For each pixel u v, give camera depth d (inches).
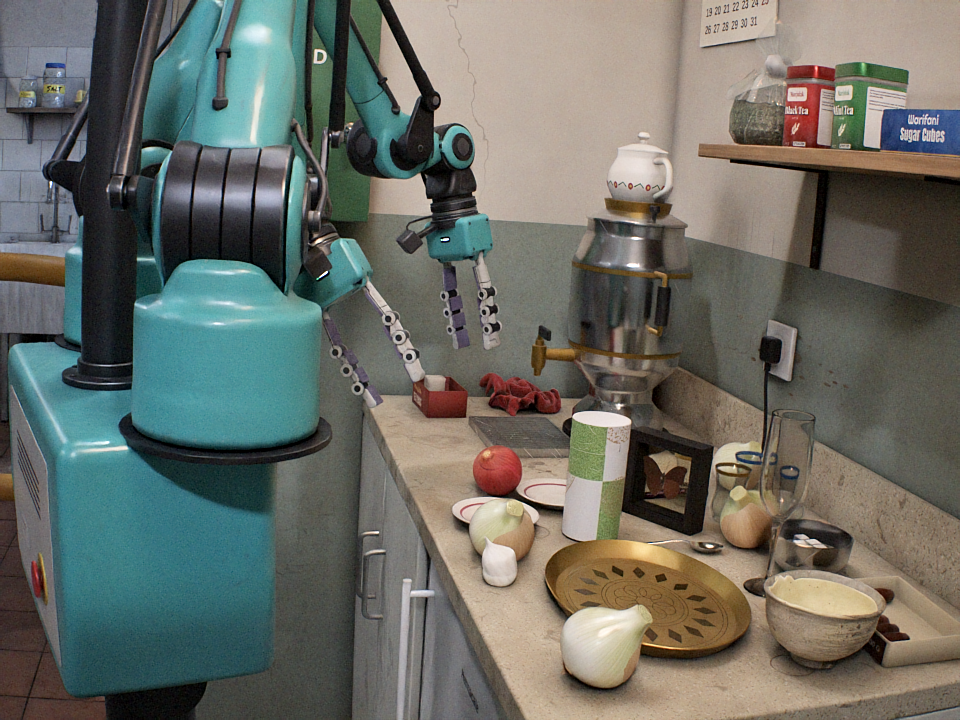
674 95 79.91
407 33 74.41
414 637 56.17
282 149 29.10
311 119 40.86
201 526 30.52
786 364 61.91
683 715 34.69
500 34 75.94
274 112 29.77
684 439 53.96
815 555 46.33
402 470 60.92
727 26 70.44
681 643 40.15
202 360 27.90
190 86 41.11
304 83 39.76
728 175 70.99
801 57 60.91
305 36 38.39
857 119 46.64
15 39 173.87
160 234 28.29
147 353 28.55
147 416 28.80
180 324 27.79
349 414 79.14
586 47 77.59
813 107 50.89
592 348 66.79
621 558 49.06
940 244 47.71
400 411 74.54
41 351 39.38
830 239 57.95
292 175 28.74
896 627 40.65
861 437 54.26
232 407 28.26
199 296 28.14
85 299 34.51
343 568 81.49
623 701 35.59
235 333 27.90
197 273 28.07
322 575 81.22
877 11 52.52
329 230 45.26
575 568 47.49
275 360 28.65
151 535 29.70
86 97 41.99
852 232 55.65
